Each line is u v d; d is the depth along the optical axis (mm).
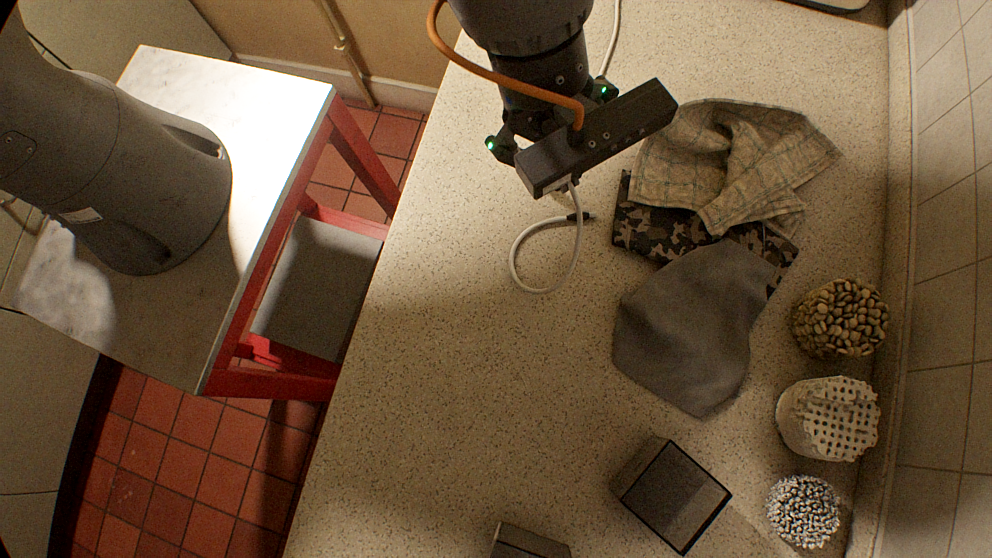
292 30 1403
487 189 616
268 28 1418
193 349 606
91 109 447
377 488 535
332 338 1166
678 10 674
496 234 602
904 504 442
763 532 511
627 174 606
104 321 619
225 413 1445
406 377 564
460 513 527
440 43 286
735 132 584
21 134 366
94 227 533
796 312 548
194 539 1357
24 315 1072
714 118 620
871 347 497
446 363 566
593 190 611
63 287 633
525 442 542
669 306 555
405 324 578
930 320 477
